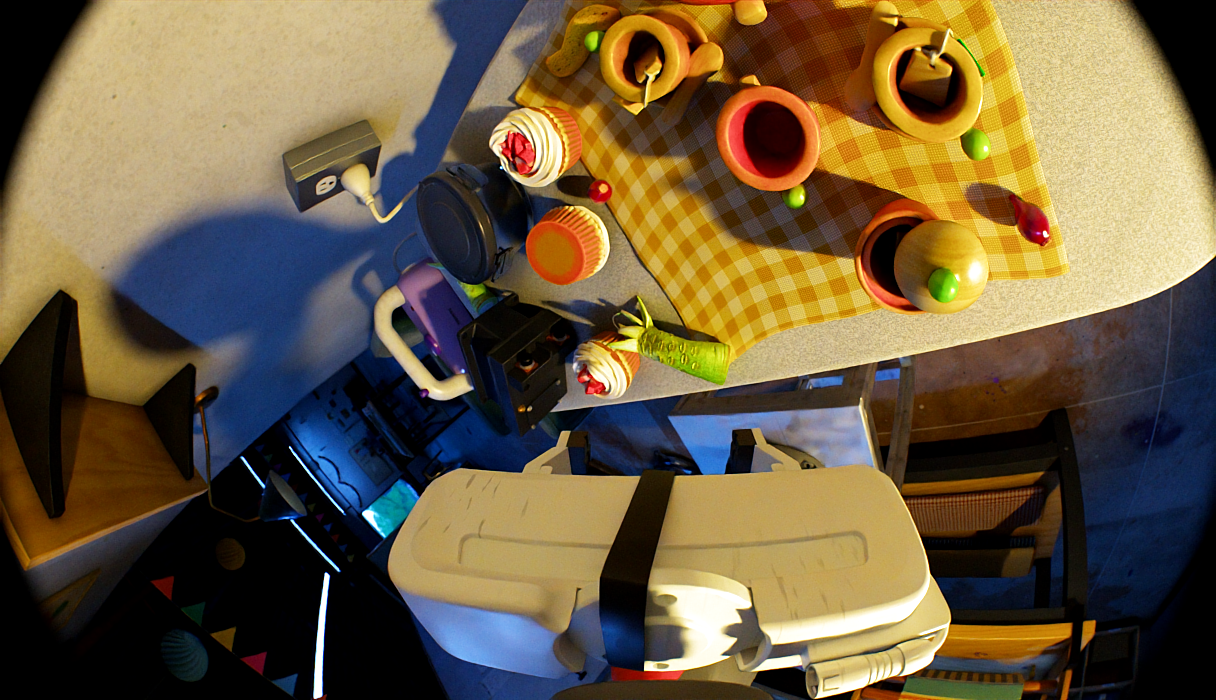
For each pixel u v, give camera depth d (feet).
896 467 2.241
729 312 0.981
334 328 3.580
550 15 0.723
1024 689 0.967
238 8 0.380
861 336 0.779
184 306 1.123
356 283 2.959
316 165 1.089
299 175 1.047
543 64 0.830
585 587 0.338
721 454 2.405
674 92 0.657
